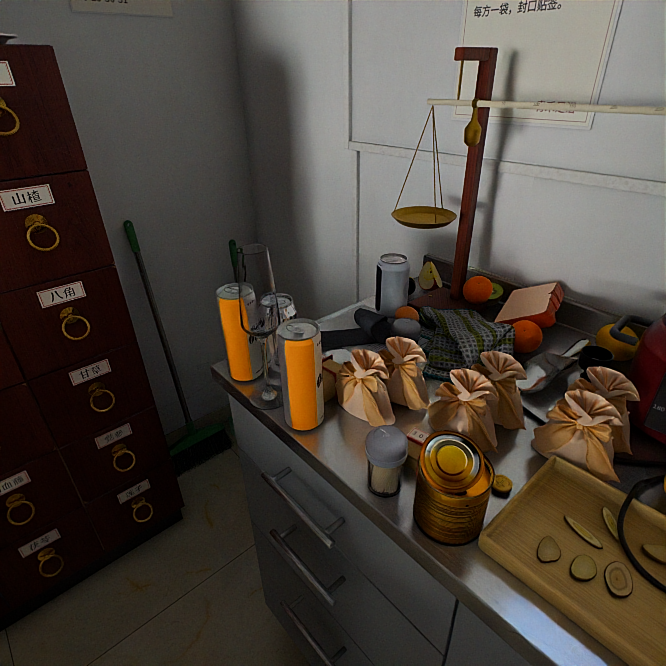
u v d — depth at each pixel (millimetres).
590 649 393
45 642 1183
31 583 1144
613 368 756
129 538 1302
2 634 1202
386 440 506
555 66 748
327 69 1132
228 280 1670
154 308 1449
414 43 929
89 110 1186
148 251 1430
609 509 512
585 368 703
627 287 789
